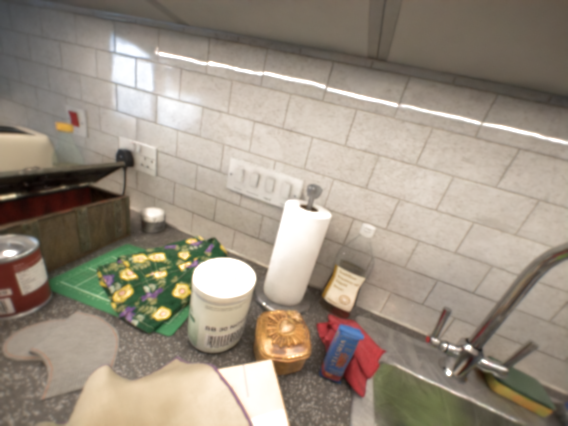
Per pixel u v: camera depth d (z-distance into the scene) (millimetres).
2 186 354
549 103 349
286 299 471
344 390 354
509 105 365
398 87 406
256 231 596
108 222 512
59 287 389
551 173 372
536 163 375
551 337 445
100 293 400
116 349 321
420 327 528
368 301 551
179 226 680
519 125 368
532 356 467
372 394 357
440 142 410
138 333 353
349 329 328
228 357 355
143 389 240
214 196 606
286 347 343
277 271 456
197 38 495
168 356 333
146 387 243
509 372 435
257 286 514
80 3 538
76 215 433
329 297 500
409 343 483
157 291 399
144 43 540
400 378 426
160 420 220
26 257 310
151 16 499
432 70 383
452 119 394
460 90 379
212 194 606
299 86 458
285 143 502
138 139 632
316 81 445
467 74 363
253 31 430
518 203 399
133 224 640
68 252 441
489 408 388
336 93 440
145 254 465
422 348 479
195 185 615
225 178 578
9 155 523
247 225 599
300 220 403
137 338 346
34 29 636
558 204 381
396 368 424
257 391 270
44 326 324
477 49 289
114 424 203
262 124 506
